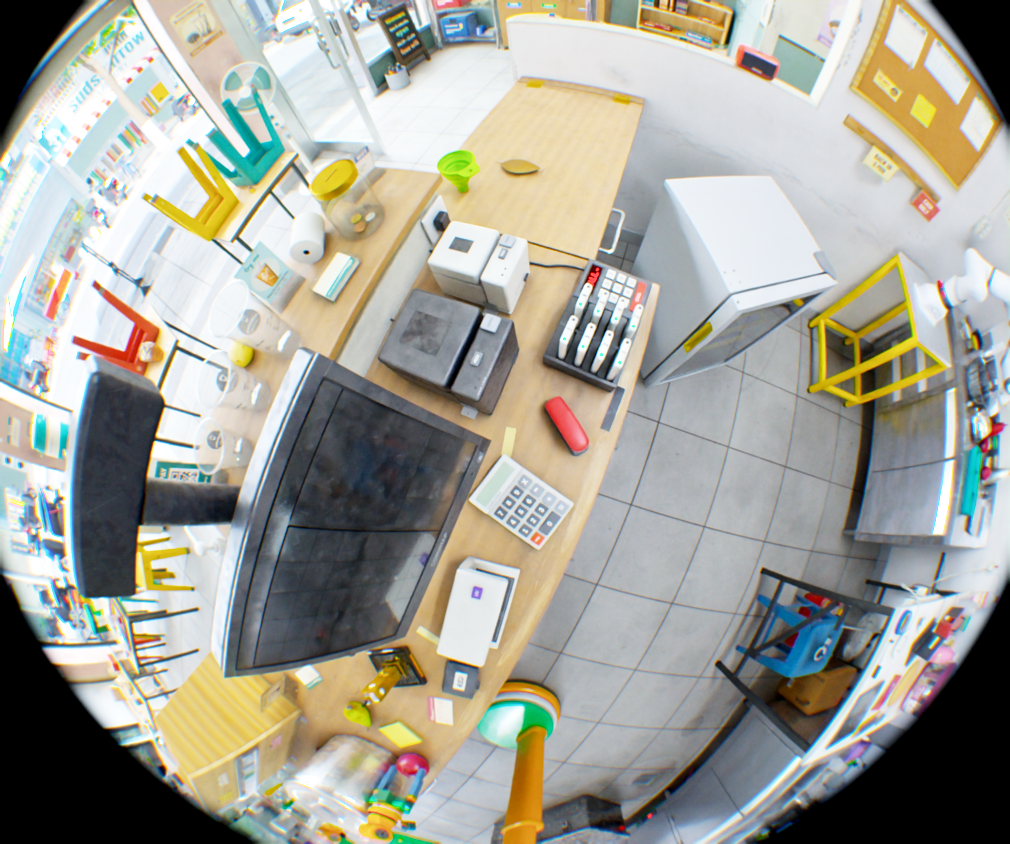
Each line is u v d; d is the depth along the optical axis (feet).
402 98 8.596
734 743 1.857
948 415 1.733
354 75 10.227
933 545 1.255
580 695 3.347
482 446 1.568
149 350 3.126
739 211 2.602
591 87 3.237
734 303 2.314
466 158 2.538
